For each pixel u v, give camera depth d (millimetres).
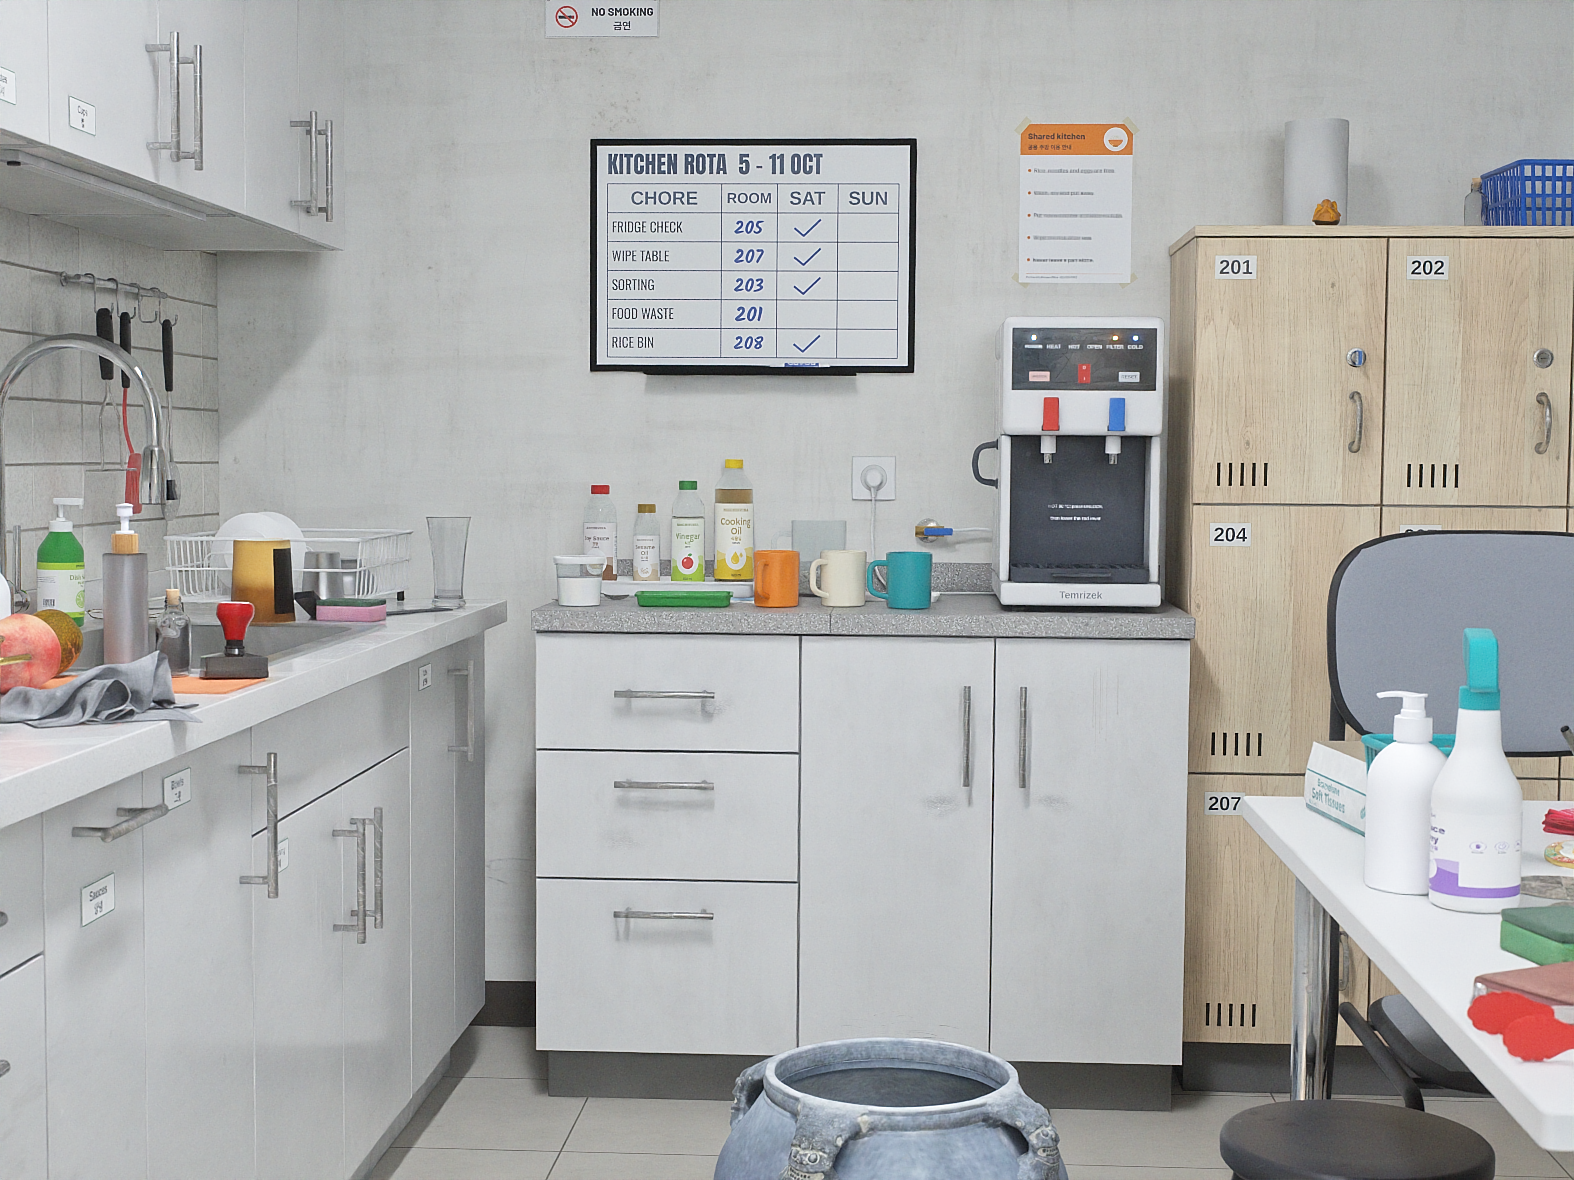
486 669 4236
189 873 2329
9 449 3255
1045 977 3669
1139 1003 3663
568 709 3687
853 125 4127
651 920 3702
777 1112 2486
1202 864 3797
